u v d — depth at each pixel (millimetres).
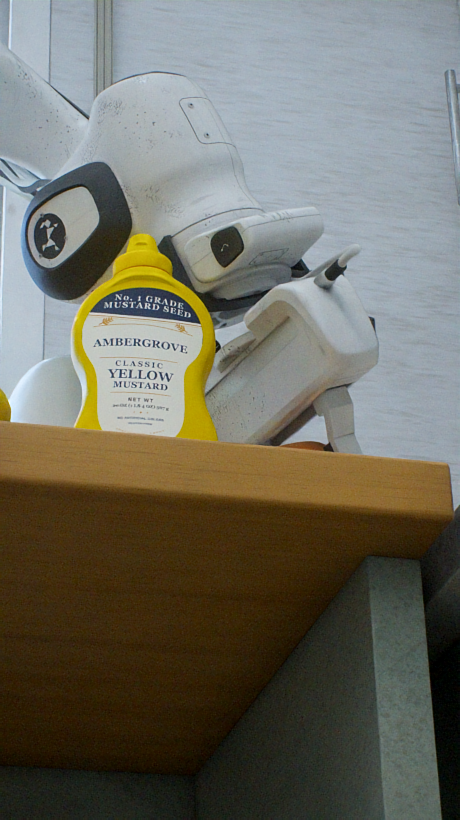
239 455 1134
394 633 1171
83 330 1233
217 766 1509
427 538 1174
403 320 1897
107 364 1216
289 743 1319
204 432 1201
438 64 2074
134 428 1191
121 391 1206
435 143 2019
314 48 2040
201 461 1125
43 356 1769
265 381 1278
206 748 1519
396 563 1195
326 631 1260
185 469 1120
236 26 2027
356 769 1171
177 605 1257
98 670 1359
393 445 1823
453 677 1268
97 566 1197
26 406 1403
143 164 1309
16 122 1488
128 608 1259
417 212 1968
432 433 1841
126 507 1123
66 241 1336
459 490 1818
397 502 1146
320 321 1215
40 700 1410
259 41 2025
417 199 1976
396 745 1135
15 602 1245
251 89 1991
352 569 1213
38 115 1489
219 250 1265
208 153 1306
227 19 2029
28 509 1121
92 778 1556
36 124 1492
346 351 1211
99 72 1911
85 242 1323
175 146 1303
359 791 1161
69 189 1333
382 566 1191
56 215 1341
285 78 2010
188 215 1292
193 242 1282
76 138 1486
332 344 1210
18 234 1825
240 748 1446
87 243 1324
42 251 1352
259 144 1958
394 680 1155
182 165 1300
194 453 1126
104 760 1538
